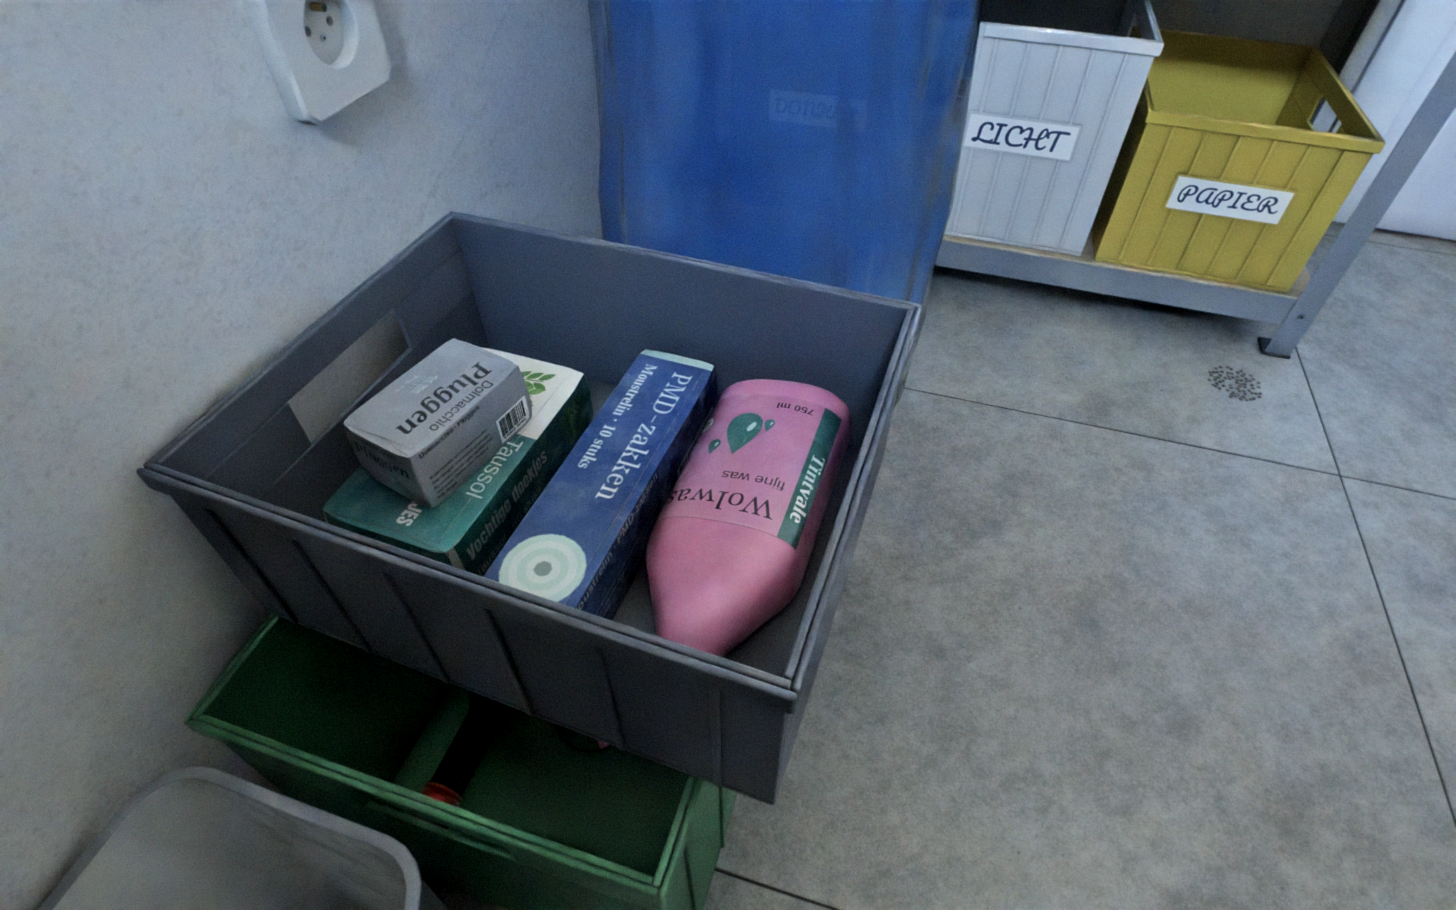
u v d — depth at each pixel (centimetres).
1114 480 85.0
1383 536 79.5
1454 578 75.7
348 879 47.1
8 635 32.4
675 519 43.3
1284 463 86.9
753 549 40.8
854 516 33.8
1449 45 103.8
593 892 40.6
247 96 38.1
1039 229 99.6
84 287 32.5
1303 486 84.4
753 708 30.3
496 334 59.1
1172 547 78.5
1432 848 58.0
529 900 49.1
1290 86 105.1
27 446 31.6
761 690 28.1
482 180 59.5
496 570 39.7
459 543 42.1
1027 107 89.6
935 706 66.5
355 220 47.3
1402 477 85.4
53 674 34.7
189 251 36.9
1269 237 91.0
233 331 40.4
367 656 54.4
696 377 50.4
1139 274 98.5
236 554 39.7
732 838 58.9
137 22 32.1
